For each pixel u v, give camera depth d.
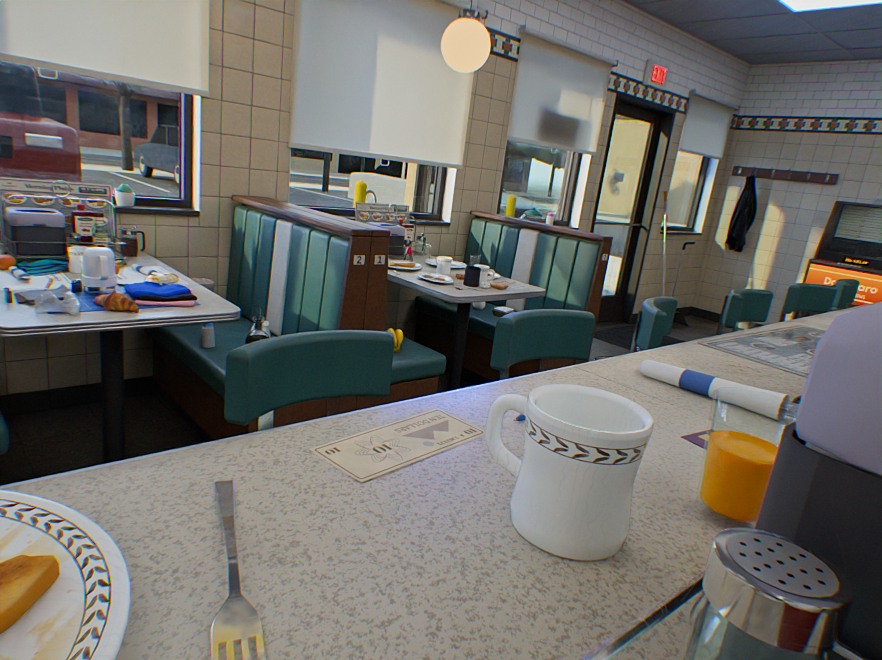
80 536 0.323
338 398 1.175
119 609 0.276
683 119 5.816
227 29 2.901
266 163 3.206
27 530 0.328
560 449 0.377
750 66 6.380
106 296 1.937
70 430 2.681
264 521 0.391
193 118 2.988
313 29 3.153
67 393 2.873
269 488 0.429
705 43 5.696
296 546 0.370
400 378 2.709
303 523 0.394
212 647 0.287
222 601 0.320
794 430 0.237
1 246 2.556
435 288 2.928
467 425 0.574
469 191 4.230
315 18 3.145
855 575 0.208
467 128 4.058
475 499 0.448
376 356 1.130
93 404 2.951
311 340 1.065
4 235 2.445
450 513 0.426
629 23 4.877
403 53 3.547
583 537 0.385
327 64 3.256
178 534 0.368
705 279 6.917
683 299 6.884
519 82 4.227
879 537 0.202
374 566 0.361
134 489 0.408
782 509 0.225
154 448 2.615
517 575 0.370
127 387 3.047
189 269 3.093
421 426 0.559
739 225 6.429
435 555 0.378
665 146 5.746
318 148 3.350
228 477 0.436
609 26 4.726
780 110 6.205
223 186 3.091
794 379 0.875
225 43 2.912
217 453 0.467
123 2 2.583
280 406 1.050
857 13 4.408
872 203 5.703
